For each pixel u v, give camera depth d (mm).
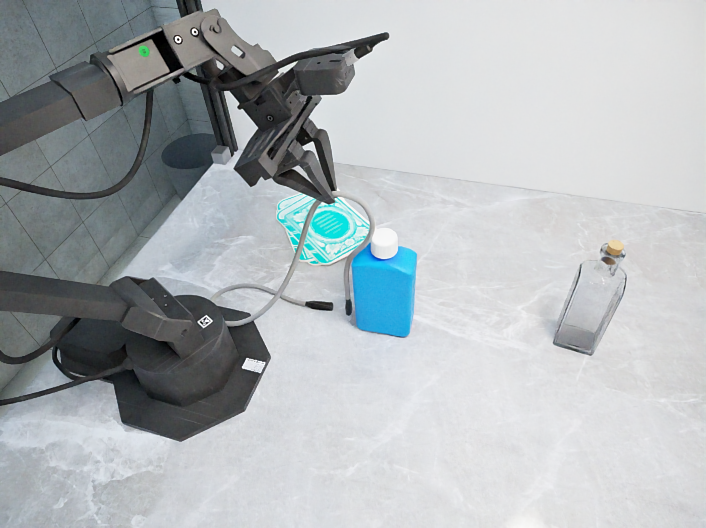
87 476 605
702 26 675
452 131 898
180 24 448
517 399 644
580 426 615
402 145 950
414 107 887
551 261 806
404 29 797
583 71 761
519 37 754
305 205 923
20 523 572
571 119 818
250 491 583
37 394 577
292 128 530
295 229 883
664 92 747
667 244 818
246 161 488
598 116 801
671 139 793
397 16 786
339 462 600
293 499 574
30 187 415
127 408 655
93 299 517
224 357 656
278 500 574
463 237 855
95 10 1760
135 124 2051
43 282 494
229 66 504
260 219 917
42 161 1671
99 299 525
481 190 939
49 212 1735
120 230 2083
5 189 1565
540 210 892
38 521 572
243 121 1023
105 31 1818
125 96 435
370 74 868
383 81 870
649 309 730
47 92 411
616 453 590
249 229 899
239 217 924
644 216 866
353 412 644
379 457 602
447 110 872
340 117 947
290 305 772
